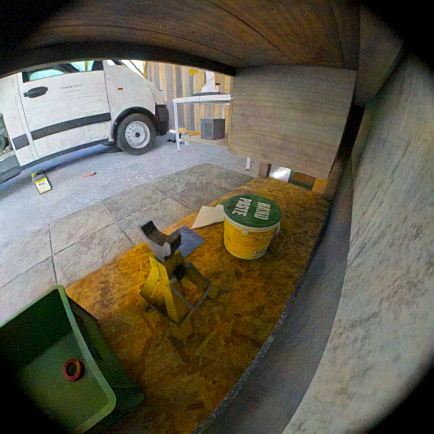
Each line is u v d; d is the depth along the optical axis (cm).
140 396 22.3
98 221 104.5
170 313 34.4
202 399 24.8
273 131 60.6
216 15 18.8
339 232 45.5
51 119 129.9
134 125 223.0
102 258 78.4
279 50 32.9
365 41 10.6
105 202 126.1
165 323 38.7
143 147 249.2
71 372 23.9
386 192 19.1
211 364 31.1
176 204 124.0
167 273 30.7
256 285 48.8
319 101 44.0
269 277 51.1
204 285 41.2
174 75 381.6
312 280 50.0
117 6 12.2
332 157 50.2
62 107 133.6
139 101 204.6
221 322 39.6
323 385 9.8
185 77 363.4
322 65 36.6
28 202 129.7
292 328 36.6
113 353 29.8
